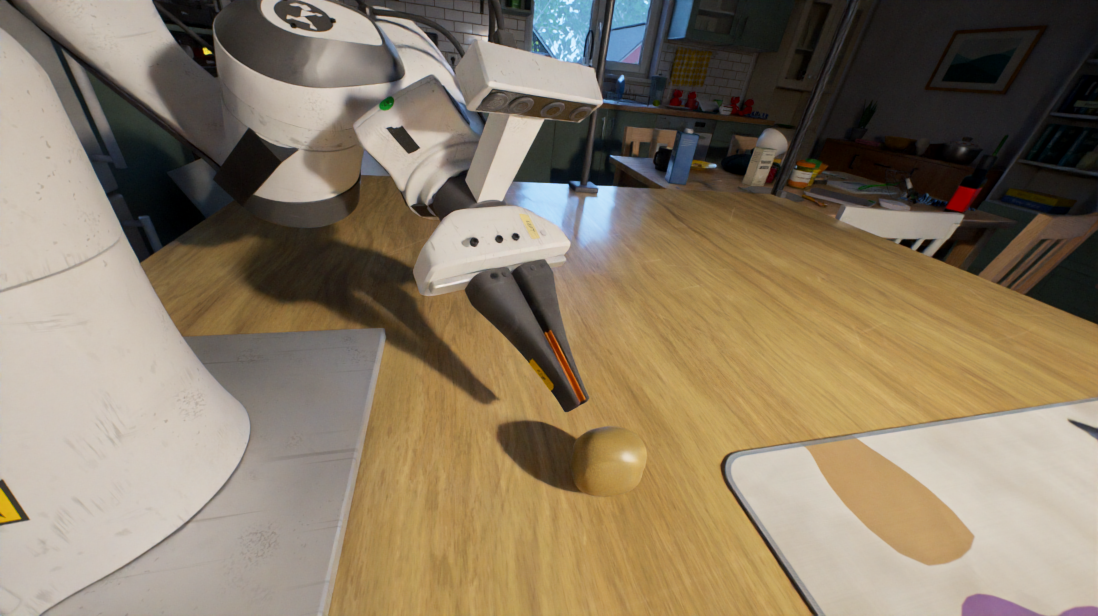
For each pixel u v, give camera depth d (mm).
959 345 485
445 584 206
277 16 239
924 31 3470
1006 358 469
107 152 1056
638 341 419
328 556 200
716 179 1694
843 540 248
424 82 237
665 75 3748
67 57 855
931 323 529
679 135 1450
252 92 244
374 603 196
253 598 182
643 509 254
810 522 256
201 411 219
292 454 247
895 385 399
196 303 395
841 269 670
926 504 277
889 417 356
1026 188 2857
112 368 173
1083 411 391
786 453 304
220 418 233
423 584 205
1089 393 424
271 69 236
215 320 375
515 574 214
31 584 164
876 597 221
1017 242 1214
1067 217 1186
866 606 216
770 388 374
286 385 296
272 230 565
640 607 207
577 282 524
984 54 3080
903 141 3367
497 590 206
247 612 177
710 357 408
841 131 4229
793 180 1695
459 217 271
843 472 294
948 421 357
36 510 160
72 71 869
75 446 166
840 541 247
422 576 208
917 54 3526
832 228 890
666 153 1679
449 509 241
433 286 253
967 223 1533
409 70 299
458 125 263
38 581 166
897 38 3680
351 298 433
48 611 170
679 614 206
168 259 464
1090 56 2392
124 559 187
